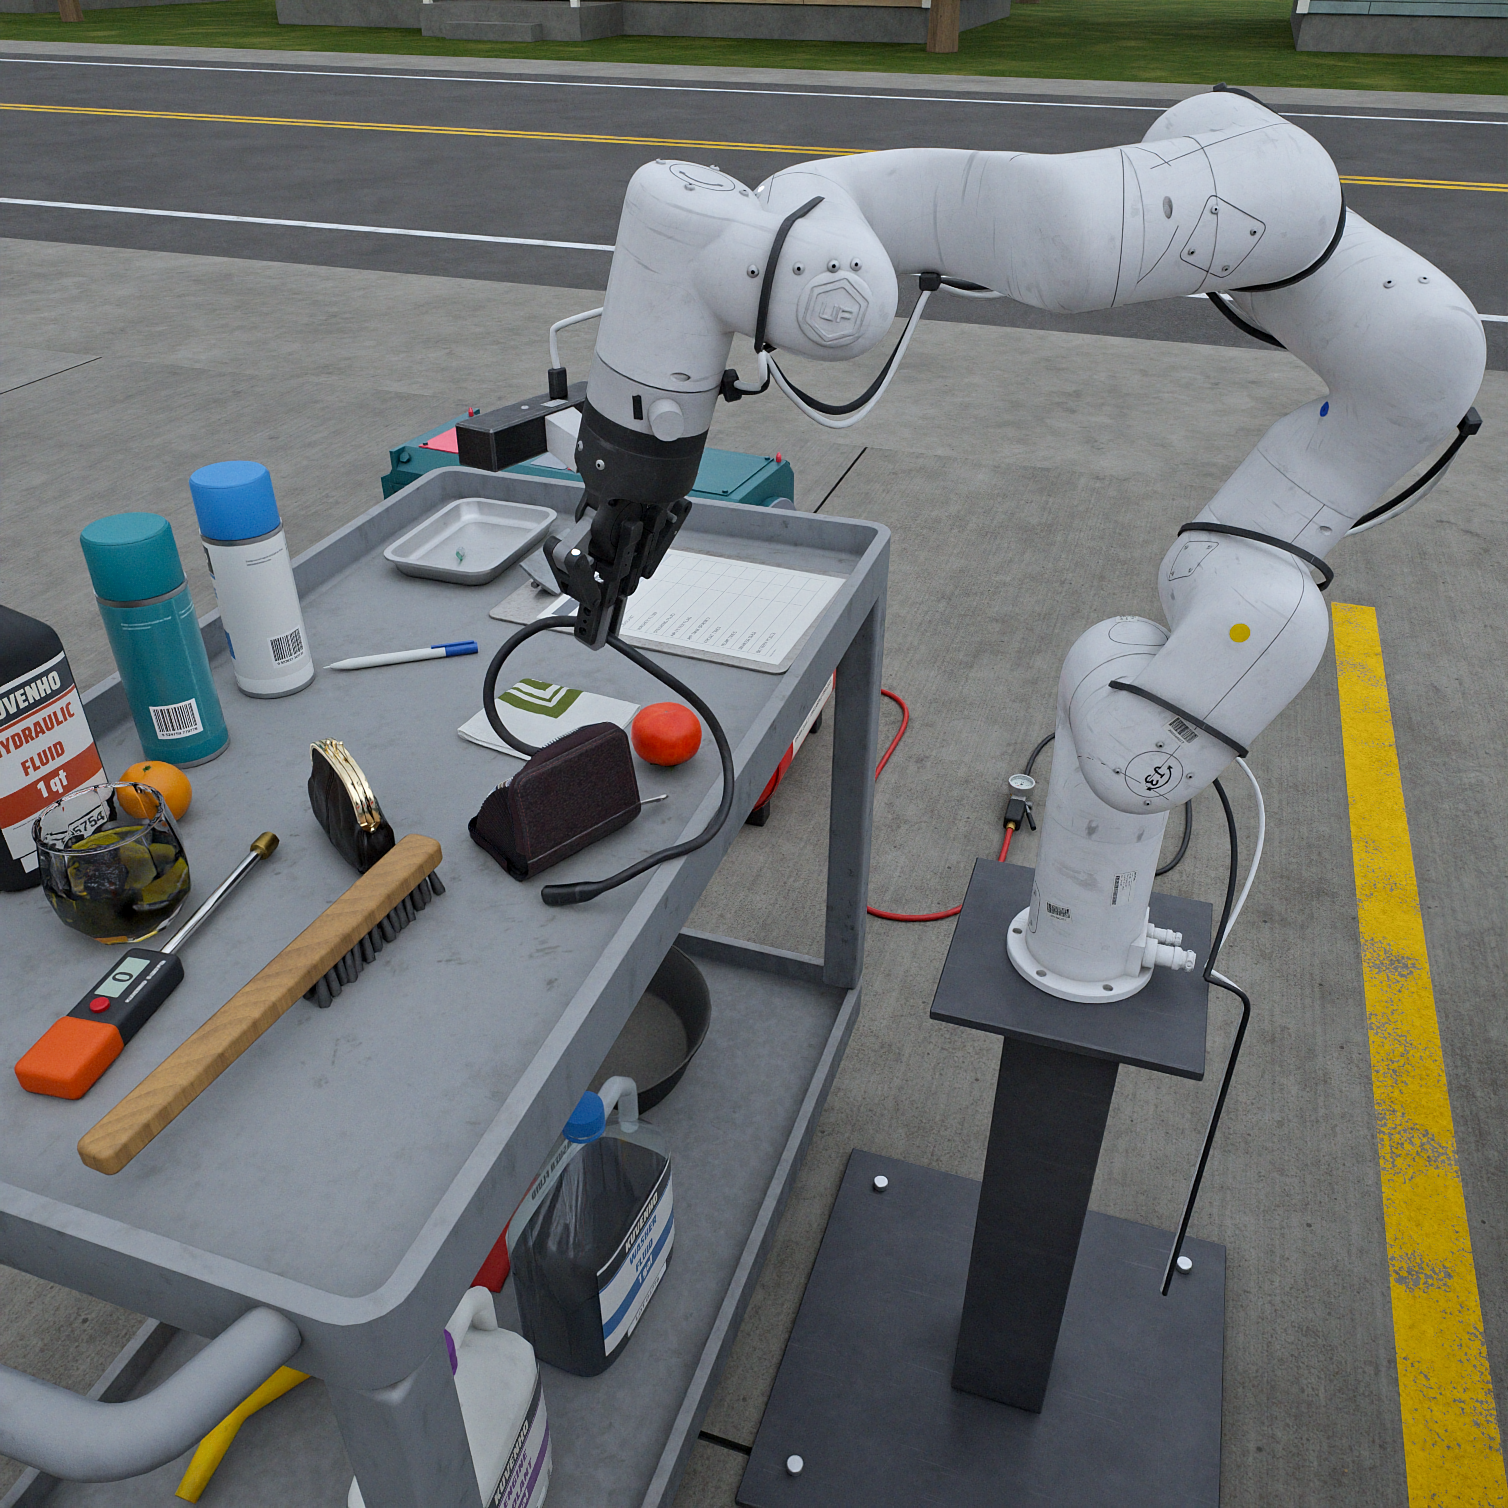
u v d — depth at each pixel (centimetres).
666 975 170.9
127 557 93.8
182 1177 70.0
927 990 196.7
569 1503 117.6
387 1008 81.0
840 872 158.6
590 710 110.9
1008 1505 131.2
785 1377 142.7
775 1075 161.6
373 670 117.7
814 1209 163.0
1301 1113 176.6
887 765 249.5
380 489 370.3
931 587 317.1
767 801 226.3
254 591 107.7
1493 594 315.4
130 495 365.4
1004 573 324.2
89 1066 74.5
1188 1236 158.4
